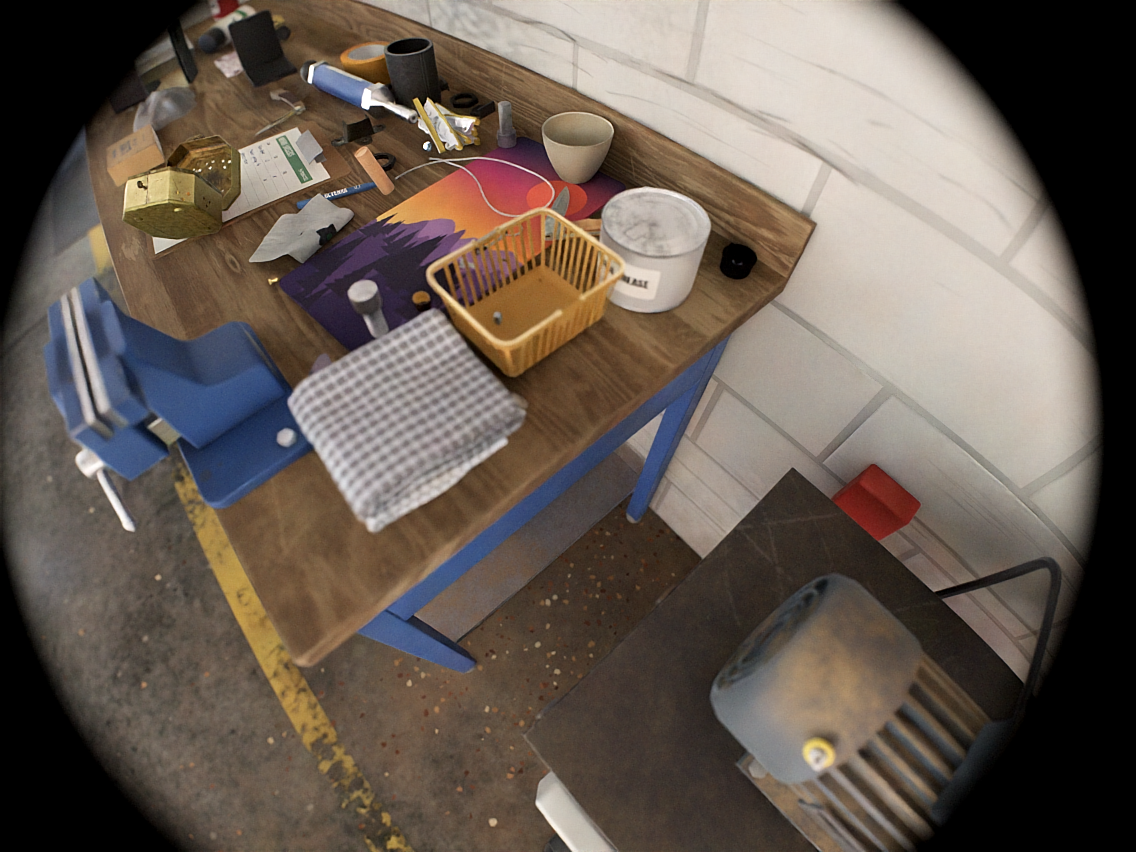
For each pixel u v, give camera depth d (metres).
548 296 0.579
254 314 0.576
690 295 0.584
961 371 0.499
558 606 1.266
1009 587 0.583
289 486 0.461
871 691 0.339
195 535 1.360
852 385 0.635
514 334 0.549
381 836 1.001
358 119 0.814
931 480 0.609
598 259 0.573
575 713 0.502
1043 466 0.468
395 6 0.897
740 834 0.440
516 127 0.784
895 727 0.330
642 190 0.556
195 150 0.674
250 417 0.484
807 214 0.545
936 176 0.409
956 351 0.492
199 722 1.108
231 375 0.439
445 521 0.443
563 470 0.607
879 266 0.511
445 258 0.498
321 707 1.140
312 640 0.391
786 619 0.441
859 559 0.580
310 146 0.743
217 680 1.162
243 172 0.734
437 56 0.872
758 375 0.767
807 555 0.584
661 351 0.541
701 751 0.481
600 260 0.517
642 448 1.223
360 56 0.891
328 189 0.704
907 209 0.451
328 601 0.407
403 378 0.441
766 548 0.590
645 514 1.391
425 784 1.060
